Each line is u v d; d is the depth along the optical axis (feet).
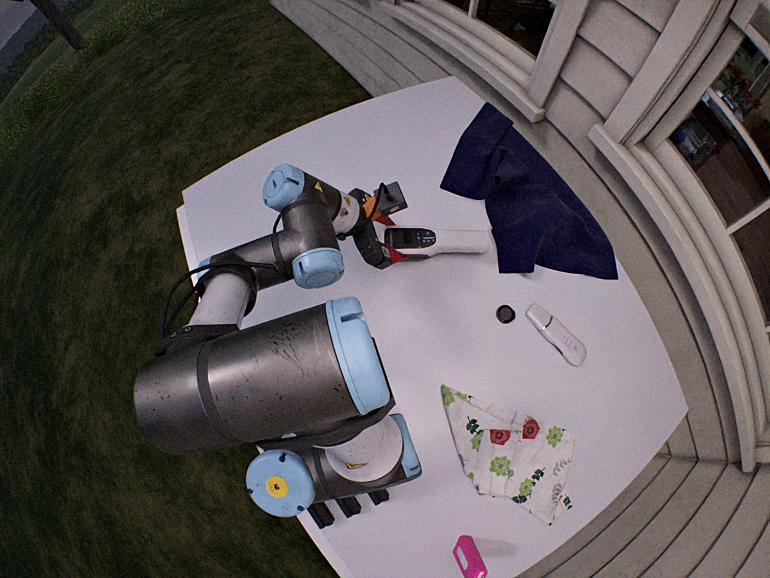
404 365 1.938
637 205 2.248
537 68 2.417
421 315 2.028
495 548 1.557
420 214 2.240
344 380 0.523
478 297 2.059
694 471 2.027
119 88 7.899
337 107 6.400
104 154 6.545
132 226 5.628
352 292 2.076
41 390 4.409
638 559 1.608
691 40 0.769
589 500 1.613
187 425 0.497
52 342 4.803
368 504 1.682
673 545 1.369
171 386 0.505
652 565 1.362
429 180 2.330
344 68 6.916
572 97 2.289
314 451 1.133
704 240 1.697
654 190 1.916
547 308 2.032
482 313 2.028
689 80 1.121
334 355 0.523
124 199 5.889
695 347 2.086
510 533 1.587
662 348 1.916
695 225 1.736
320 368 0.518
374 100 2.622
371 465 0.949
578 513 1.590
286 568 3.737
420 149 2.425
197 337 0.664
